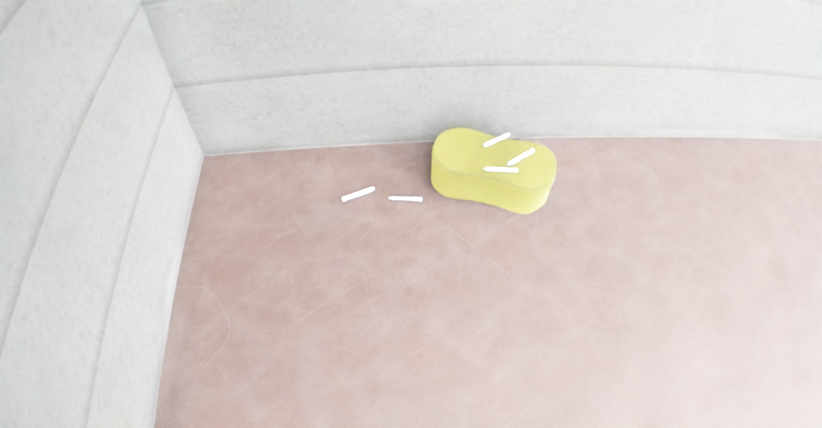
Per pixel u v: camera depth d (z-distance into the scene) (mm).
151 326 673
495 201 819
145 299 662
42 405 421
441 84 803
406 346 706
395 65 770
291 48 734
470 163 798
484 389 670
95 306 537
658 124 880
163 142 737
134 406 602
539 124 879
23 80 411
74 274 500
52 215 464
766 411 627
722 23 699
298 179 867
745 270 750
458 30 722
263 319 731
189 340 714
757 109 845
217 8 667
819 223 795
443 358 695
